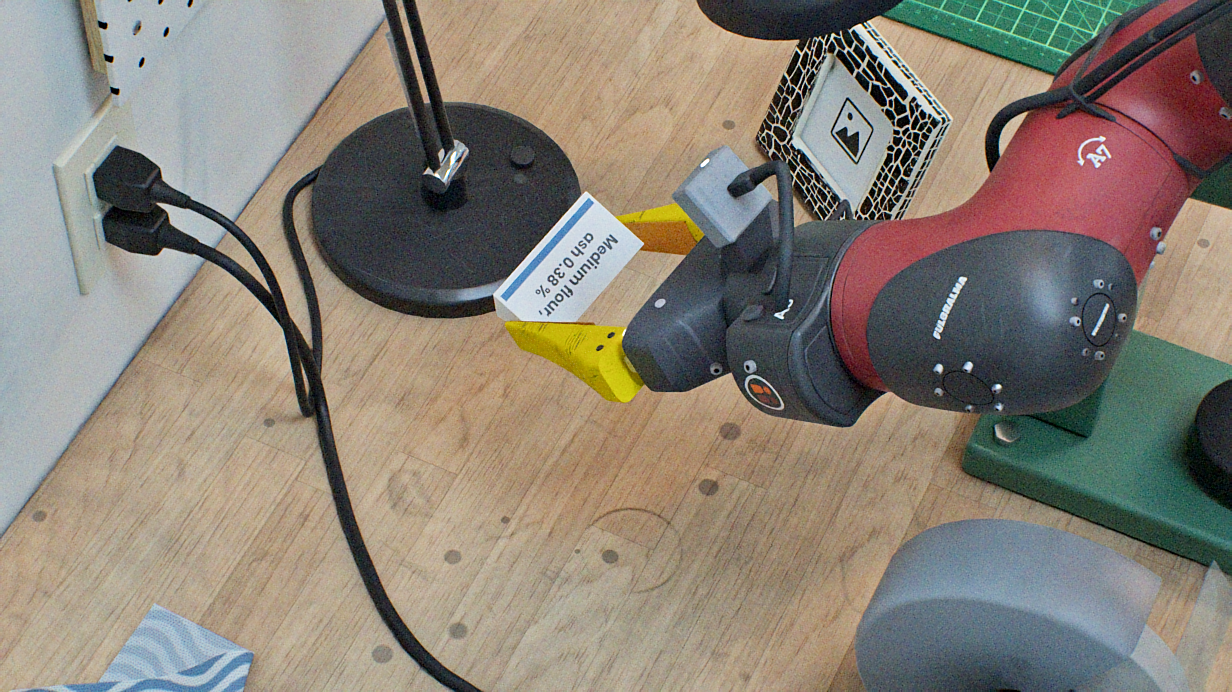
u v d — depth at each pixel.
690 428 1.607
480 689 1.488
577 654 1.510
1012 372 1.194
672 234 1.450
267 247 1.684
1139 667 1.304
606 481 1.582
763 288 1.293
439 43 1.794
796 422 1.612
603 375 1.363
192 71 1.571
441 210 1.677
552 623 1.522
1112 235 1.210
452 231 1.668
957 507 1.577
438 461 1.588
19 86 1.385
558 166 1.707
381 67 1.780
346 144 1.715
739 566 1.549
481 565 1.545
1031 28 1.811
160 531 1.553
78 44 1.428
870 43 1.630
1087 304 1.188
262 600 1.527
